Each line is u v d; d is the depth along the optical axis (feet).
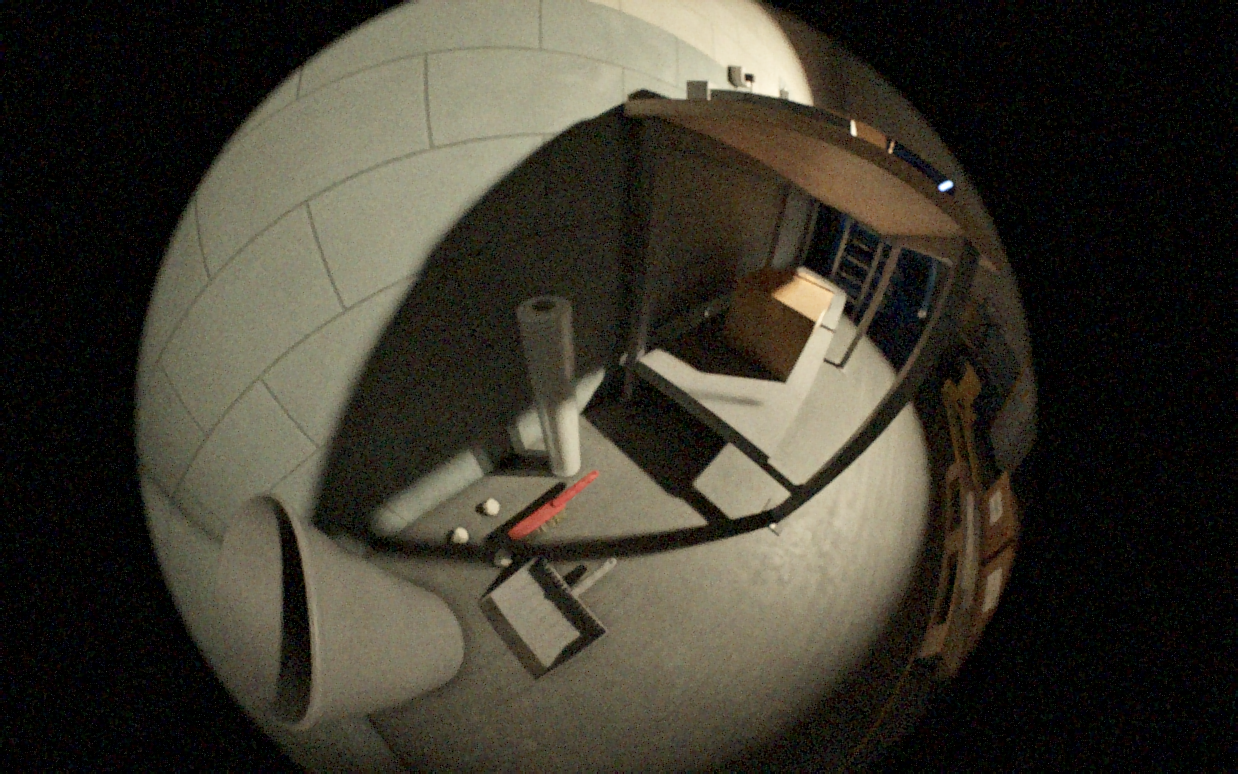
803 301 2.201
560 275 1.852
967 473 1.456
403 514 2.145
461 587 1.948
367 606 0.810
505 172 1.116
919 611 0.966
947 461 2.190
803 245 5.705
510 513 2.408
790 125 0.554
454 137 0.802
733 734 0.976
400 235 1.004
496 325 1.774
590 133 1.175
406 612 1.117
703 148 1.477
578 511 2.424
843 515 2.140
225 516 0.672
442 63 0.389
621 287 2.331
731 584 1.914
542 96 0.835
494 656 1.588
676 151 1.598
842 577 1.712
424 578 1.961
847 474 2.454
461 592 1.919
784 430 2.175
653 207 1.642
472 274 1.432
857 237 4.271
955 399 2.804
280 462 1.048
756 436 2.145
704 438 2.896
